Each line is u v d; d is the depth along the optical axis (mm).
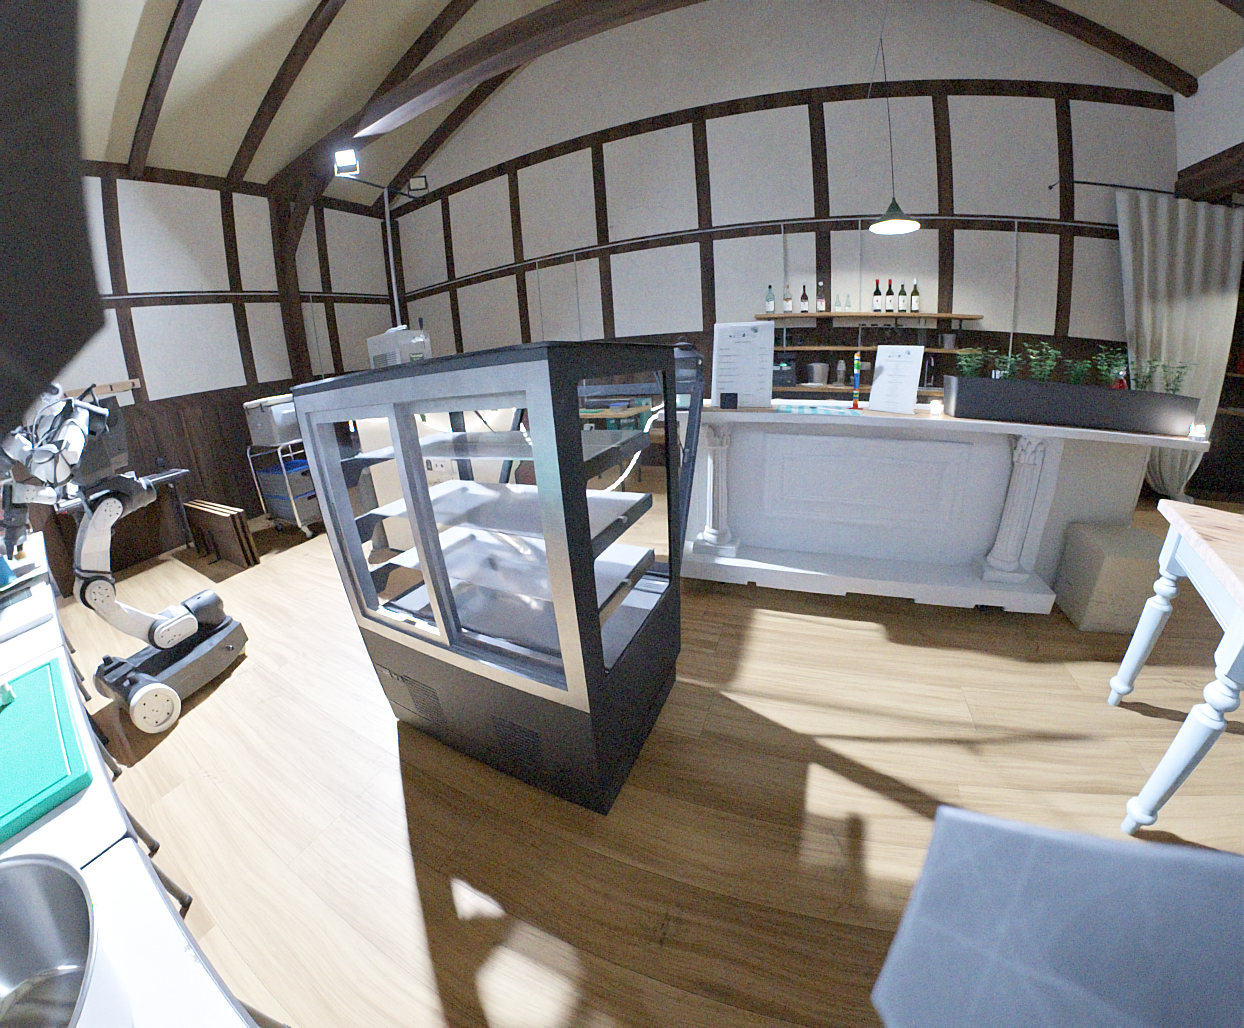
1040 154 2343
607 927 762
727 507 2167
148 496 1355
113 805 310
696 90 3243
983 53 2206
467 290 4948
